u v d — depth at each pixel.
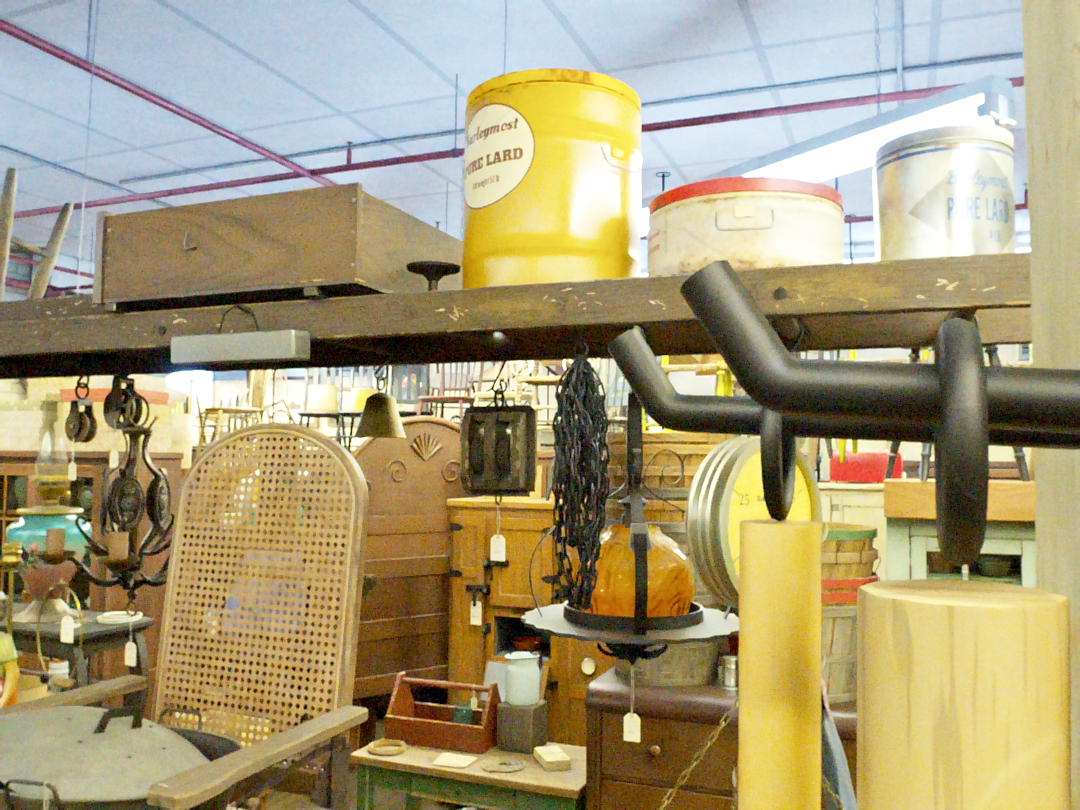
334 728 1.391
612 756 2.949
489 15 3.115
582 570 1.358
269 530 1.633
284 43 3.336
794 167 2.733
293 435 1.651
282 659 1.573
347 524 1.574
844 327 1.590
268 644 1.589
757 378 0.122
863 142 2.589
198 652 1.643
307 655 1.555
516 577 4.673
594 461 1.371
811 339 1.610
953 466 0.101
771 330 0.124
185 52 3.411
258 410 6.722
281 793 4.966
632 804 2.915
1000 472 5.377
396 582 5.506
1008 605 0.102
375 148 4.470
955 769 0.102
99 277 1.703
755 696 0.174
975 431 0.100
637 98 1.575
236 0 3.018
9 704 1.848
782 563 0.173
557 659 4.581
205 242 1.616
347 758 1.499
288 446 1.679
